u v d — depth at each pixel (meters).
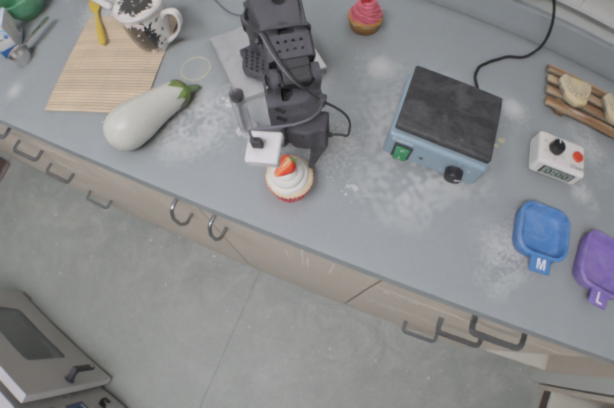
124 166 0.582
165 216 0.991
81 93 0.628
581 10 0.524
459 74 0.624
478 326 0.688
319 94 0.404
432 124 0.490
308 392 1.282
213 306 1.386
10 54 0.646
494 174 0.563
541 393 1.237
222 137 0.592
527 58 0.638
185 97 0.580
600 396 0.894
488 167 0.567
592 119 0.572
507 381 1.262
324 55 0.639
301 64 0.375
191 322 1.368
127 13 0.543
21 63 0.655
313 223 0.545
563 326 0.485
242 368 1.313
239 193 0.562
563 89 0.579
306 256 0.687
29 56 0.663
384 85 0.617
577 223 0.534
